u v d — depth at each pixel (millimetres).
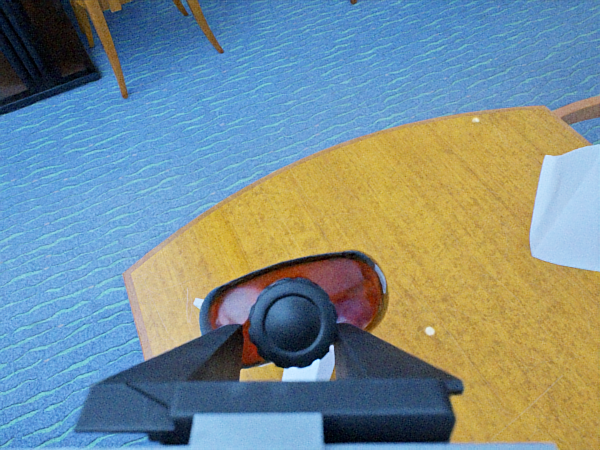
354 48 2175
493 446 82
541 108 796
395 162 746
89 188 1766
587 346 555
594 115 957
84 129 1965
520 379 538
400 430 86
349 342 138
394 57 2116
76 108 2049
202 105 2007
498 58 2062
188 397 86
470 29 2202
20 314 1471
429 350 564
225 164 1794
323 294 162
